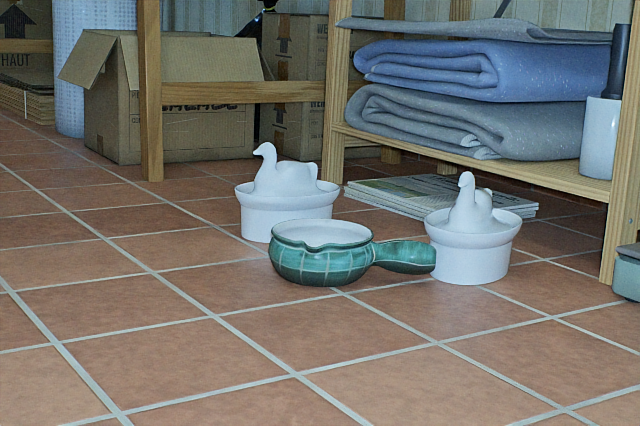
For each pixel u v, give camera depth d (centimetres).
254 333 105.8
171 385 90.7
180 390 89.7
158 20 182.9
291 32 217.0
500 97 145.1
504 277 132.8
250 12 298.3
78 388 89.0
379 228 158.2
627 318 117.4
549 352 104.4
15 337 101.2
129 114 201.4
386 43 170.1
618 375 98.7
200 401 87.4
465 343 105.9
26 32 339.3
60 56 238.3
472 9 208.5
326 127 190.9
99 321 107.3
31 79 270.0
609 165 137.0
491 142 149.1
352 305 117.3
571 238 157.7
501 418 86.9
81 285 120.0
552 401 91.3
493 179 206.6
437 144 158.6
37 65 344.4
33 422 81.6
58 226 149.2
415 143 163.0
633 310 120.7
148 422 82.7
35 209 159.9
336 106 189.4
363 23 171.6
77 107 236.3
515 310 118.4
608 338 109.8
